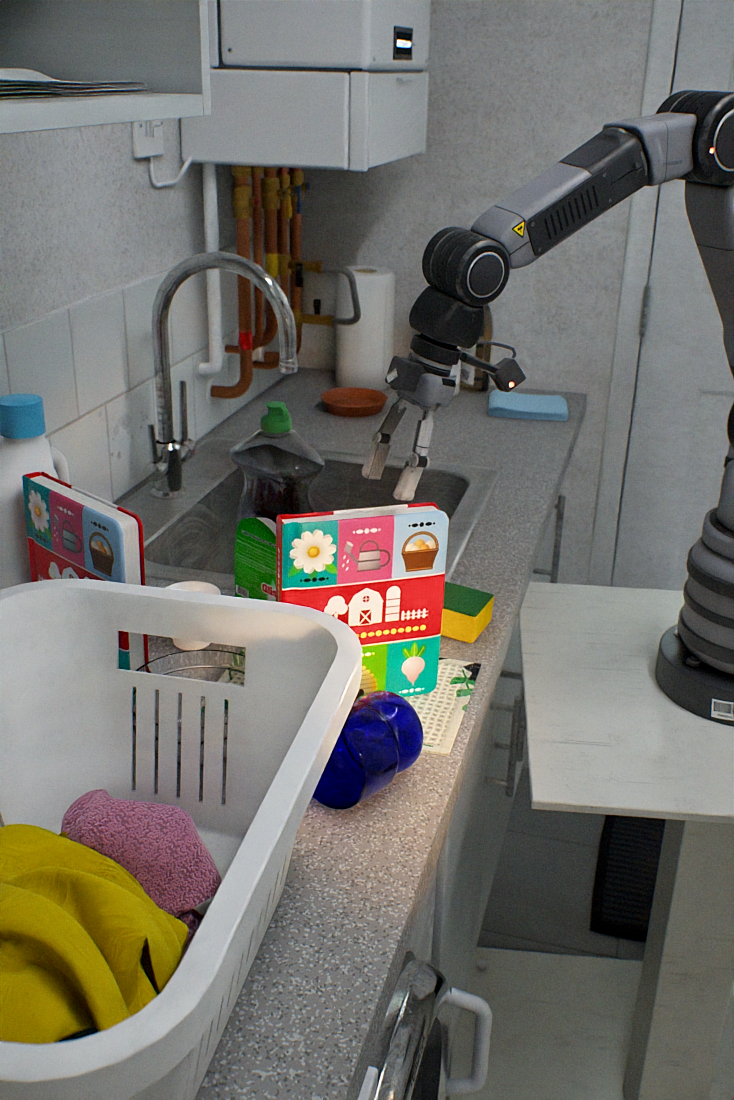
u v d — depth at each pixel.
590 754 1.233
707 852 1.425
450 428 1.959
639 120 0.997
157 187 1.610
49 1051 0.477
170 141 1.648
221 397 1.888
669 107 1.027
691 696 1.311
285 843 0.631
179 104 0.953
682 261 2.156
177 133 1.667
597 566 2.451
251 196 1.745
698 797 1.165
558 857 2.261
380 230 2.192
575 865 2.239
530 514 1.591
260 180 1.797
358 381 2.152
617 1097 1.721
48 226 1.358
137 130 1.527
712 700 1.291
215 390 1.884
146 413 1.666
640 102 1.976
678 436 2.291
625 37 1.942
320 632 0.843
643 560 2.417
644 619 1.538
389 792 0.978
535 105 2.025
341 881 0.871
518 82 2.018
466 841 1.494
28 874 0.711
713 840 1.416
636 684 1.376
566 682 1.377
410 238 2.182
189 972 0.520
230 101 1.627
